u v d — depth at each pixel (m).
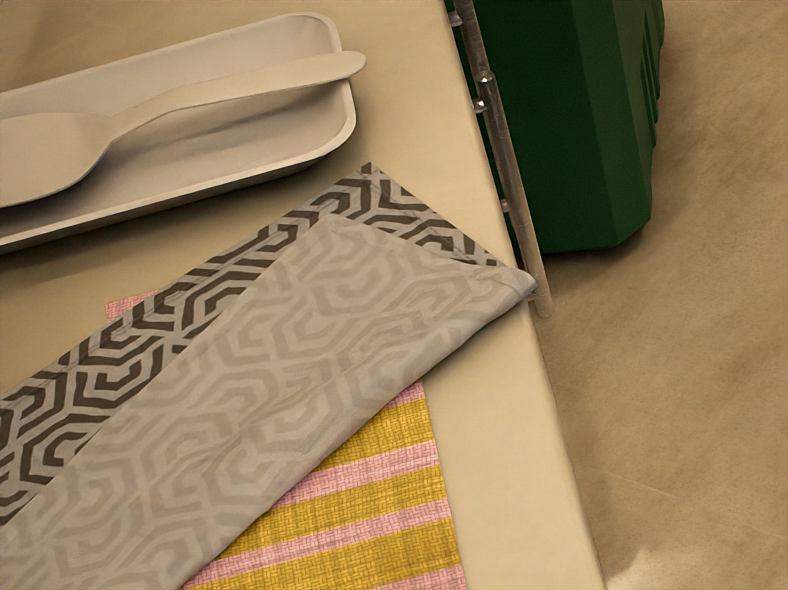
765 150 2.263
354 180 0.979
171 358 0.923
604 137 2.082
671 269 2.173
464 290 0.904
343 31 1.059
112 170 1.010
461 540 0.826
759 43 2.382
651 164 2.251
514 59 2.015
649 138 2.246
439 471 0.850
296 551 0.837
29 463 0.900
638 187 2.153
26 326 0.960
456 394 0.878
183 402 0.902
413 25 1.051
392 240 0.943
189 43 1.040
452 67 1.023
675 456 2.006
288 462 0.852
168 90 1.003
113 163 1.013
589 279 2.187
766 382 2.045
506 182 1.422
